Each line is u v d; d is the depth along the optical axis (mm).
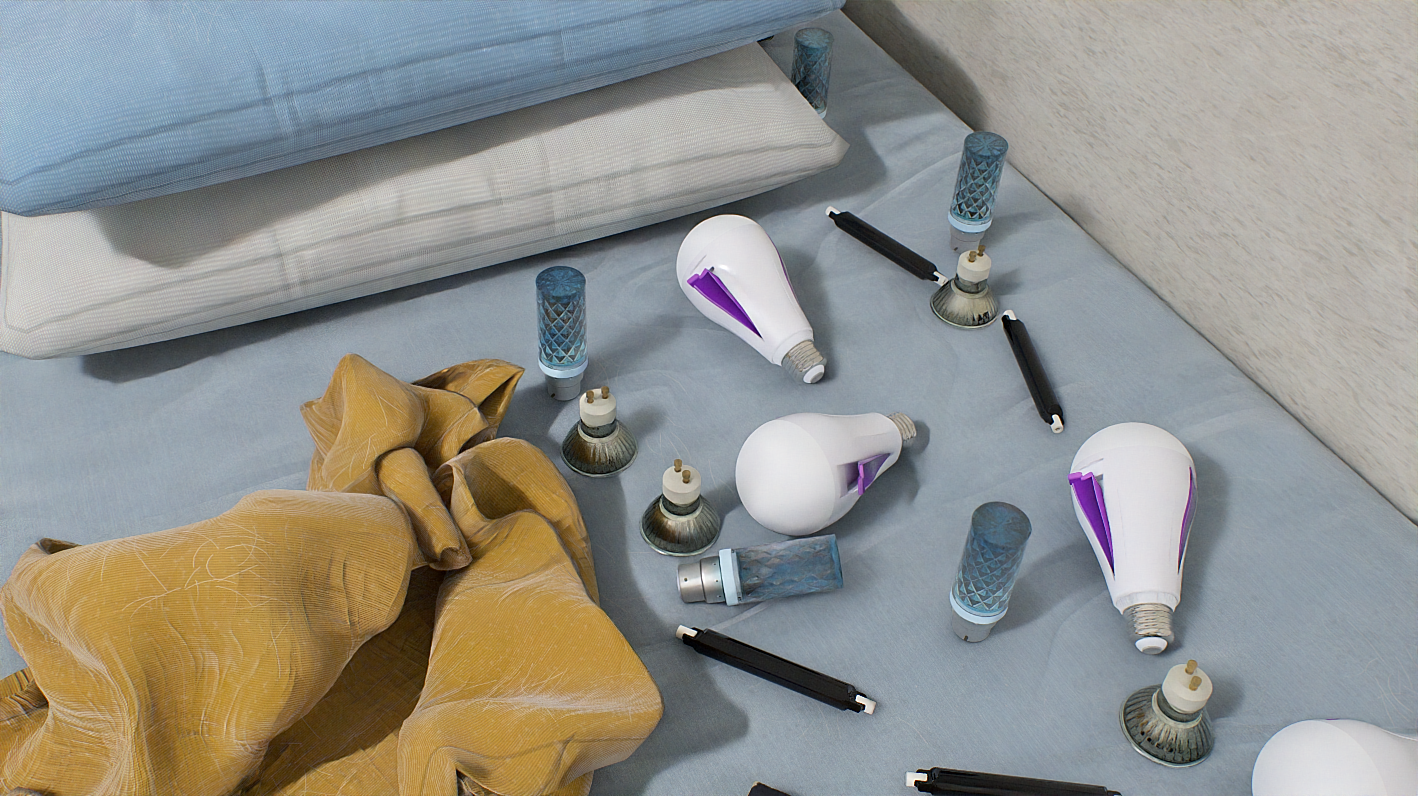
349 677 721
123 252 841
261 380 899
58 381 892
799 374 897
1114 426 803
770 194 1068
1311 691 751
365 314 950
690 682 741
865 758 711
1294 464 872
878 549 813
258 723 633
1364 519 841
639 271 994
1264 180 935
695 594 765
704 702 732
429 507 723
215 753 647
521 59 862
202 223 858
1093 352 945
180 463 844
